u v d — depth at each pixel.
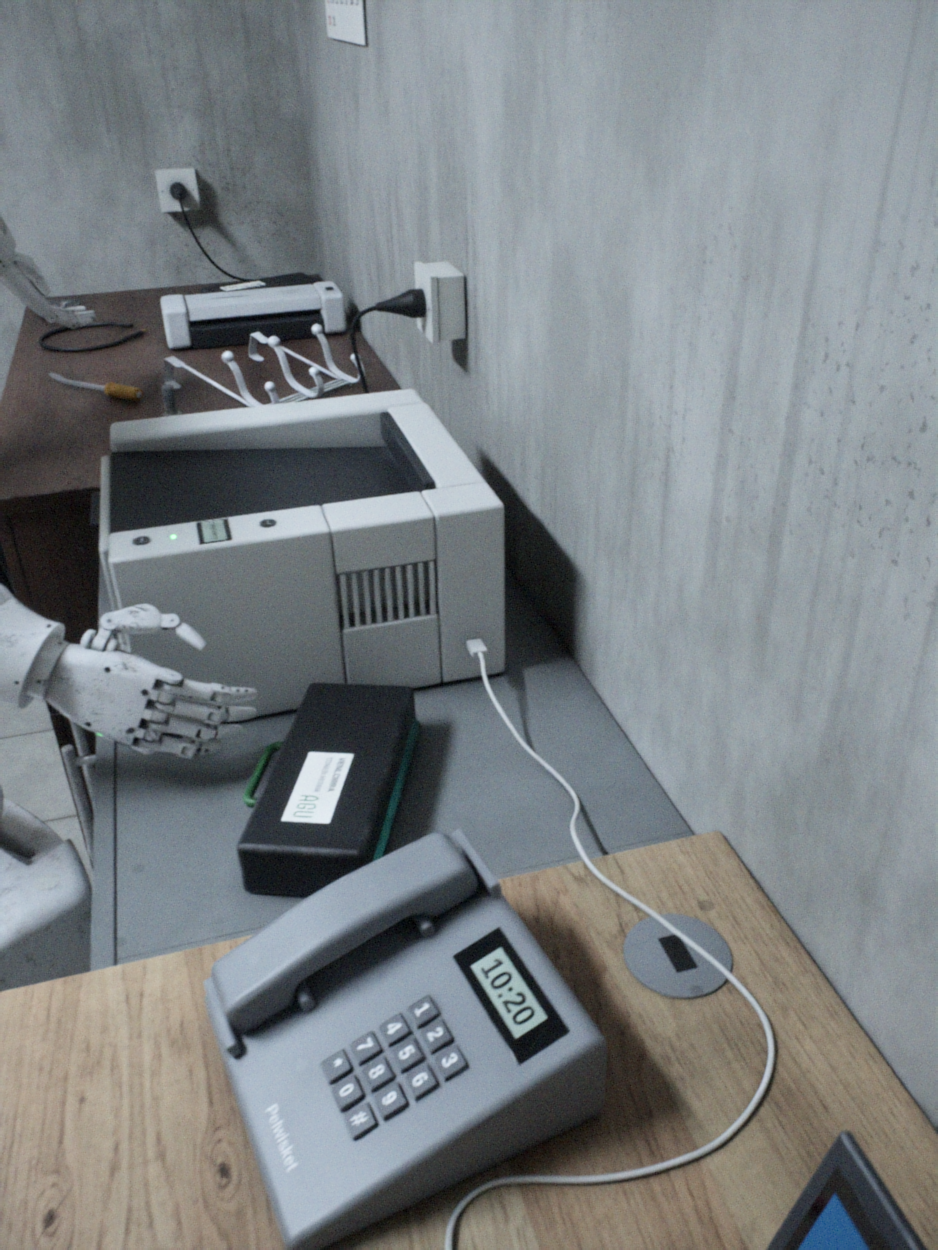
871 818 0.659
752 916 0.786
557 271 1.027
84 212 2.365
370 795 0.890
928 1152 0.627
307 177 2.456
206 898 0.868
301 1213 0.581
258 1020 0.674
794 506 0.686
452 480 1.084
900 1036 0.667
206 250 2.473
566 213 0.981
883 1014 0.682
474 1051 0.626
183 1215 0.604
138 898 0.870
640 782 0.981
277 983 0.667
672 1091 0.664
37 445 1.630
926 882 0.615
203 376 1.780
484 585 1.071
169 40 2.250
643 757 1.014
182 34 2.251
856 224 0.580
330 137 2.115
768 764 0.776
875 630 0.623
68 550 1.536
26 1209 0.610
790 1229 0.400
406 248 1.630
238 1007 0.663
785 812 0.763
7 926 1.277
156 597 0.978
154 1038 0.706
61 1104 0.666
